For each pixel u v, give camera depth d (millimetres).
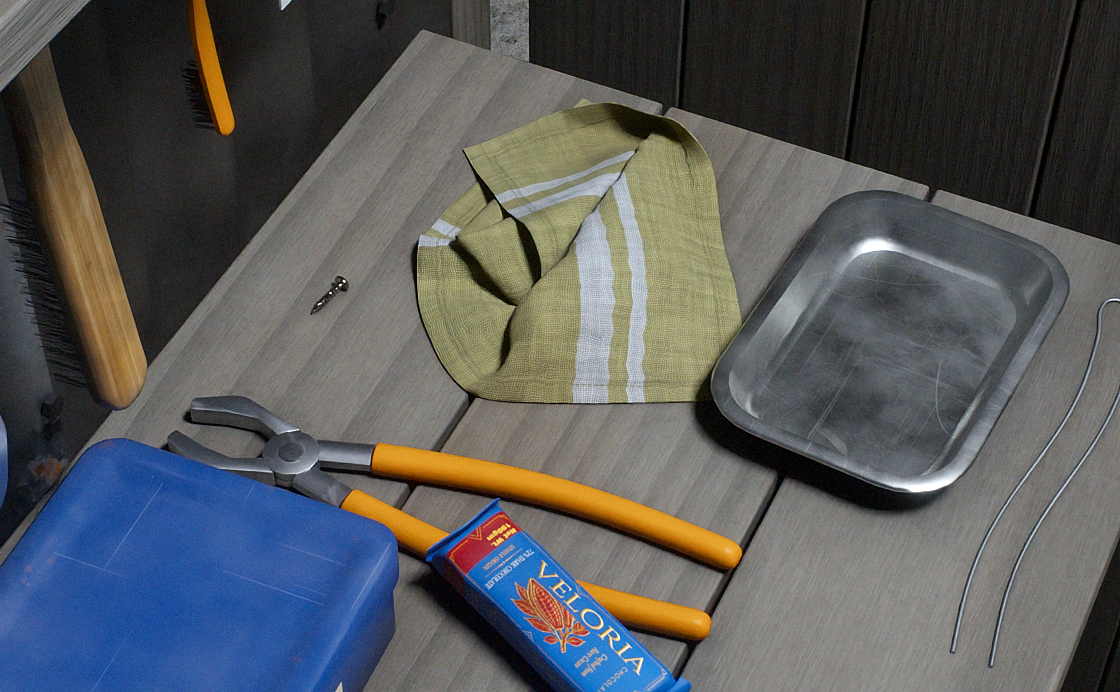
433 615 934
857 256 1074
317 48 1155
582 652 888
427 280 1060
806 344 1035
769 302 1025
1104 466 989
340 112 1201
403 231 1087
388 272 1068
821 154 1125
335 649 851
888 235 1078
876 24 1152
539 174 1101
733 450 995
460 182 1110
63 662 850
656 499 976
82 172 831
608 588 930
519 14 2453
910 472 984
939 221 1064
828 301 1054
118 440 920
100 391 890
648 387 1018
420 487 980
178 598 870
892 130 1191
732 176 1114
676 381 1020
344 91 1193
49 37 526
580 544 959
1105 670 1368
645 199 1068
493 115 1144
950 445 993
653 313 1031
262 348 1035
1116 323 1047
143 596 871
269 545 888
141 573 878
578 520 968
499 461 990
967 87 1141
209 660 851
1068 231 1088
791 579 947
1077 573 950
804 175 1114
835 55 1183
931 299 1055
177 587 874
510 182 1096
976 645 925
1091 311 1052
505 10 2457
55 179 817
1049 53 1095
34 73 787
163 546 887
